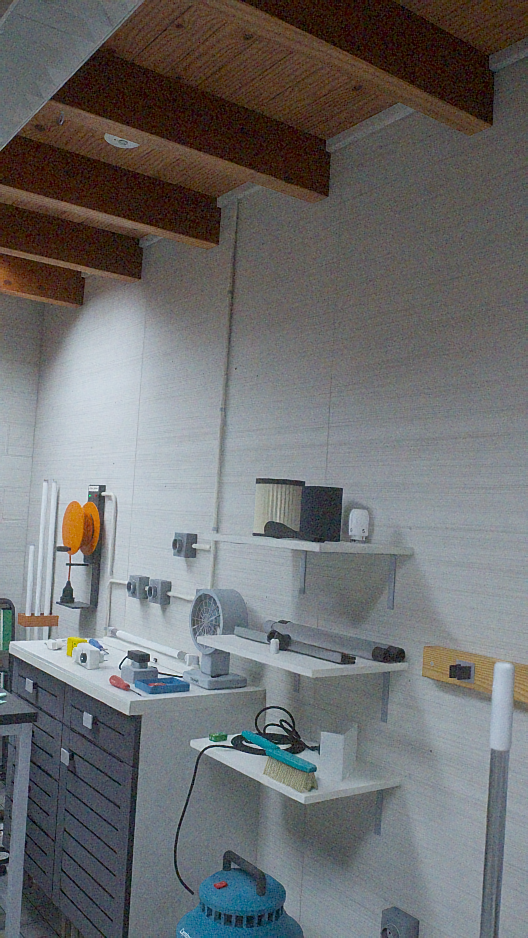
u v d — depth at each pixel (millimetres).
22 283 3712
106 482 3496
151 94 2068
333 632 2189
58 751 2608
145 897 2208
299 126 2327
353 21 1661
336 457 2278
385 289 2171
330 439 2306
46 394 4179
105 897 2264
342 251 2331
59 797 2574
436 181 2049
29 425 4263
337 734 1934
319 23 1608
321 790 1852
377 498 2131
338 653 1912
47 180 2532
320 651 1963
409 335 2084
